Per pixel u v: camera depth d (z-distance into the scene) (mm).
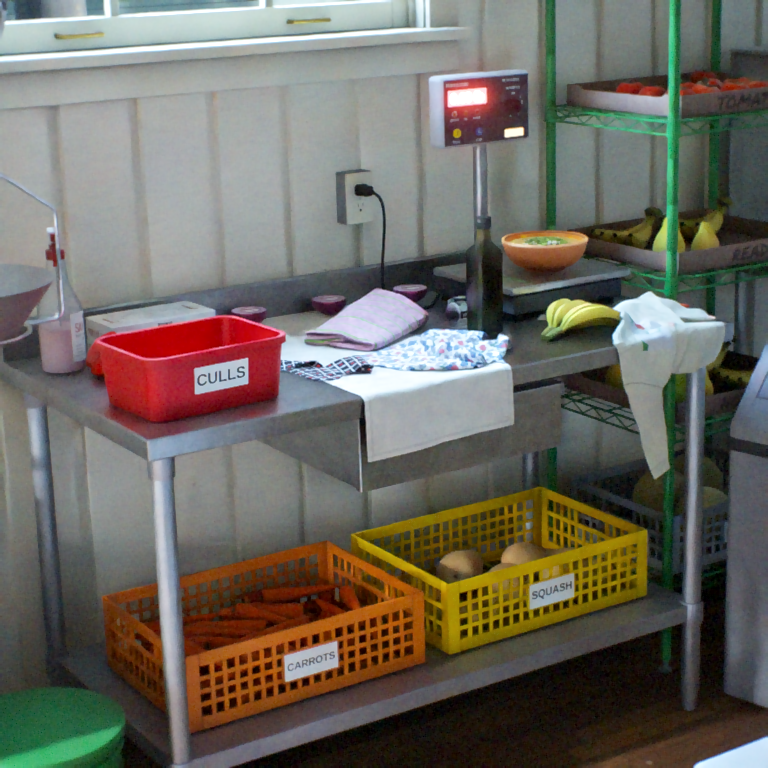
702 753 3668
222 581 3903
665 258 3885
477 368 3304
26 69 3359
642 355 3487
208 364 3028
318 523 4016
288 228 3826
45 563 3548
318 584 3748
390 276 3937
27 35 3436
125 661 3478
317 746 3750
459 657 3556
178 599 3056
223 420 3014
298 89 3752
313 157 3807
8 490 3571
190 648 3387
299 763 3677
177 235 3663
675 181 3760
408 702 3404
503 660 3535
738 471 3757
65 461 3627
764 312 4686
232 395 3077
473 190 3945
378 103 3871
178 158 3627
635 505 4123
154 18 3578
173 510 3014
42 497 3510
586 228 4201
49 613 3577
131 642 3420
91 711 3103
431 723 3841
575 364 3400
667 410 3897
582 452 4425
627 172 4316
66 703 3137
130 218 3595
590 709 3886
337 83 3802
